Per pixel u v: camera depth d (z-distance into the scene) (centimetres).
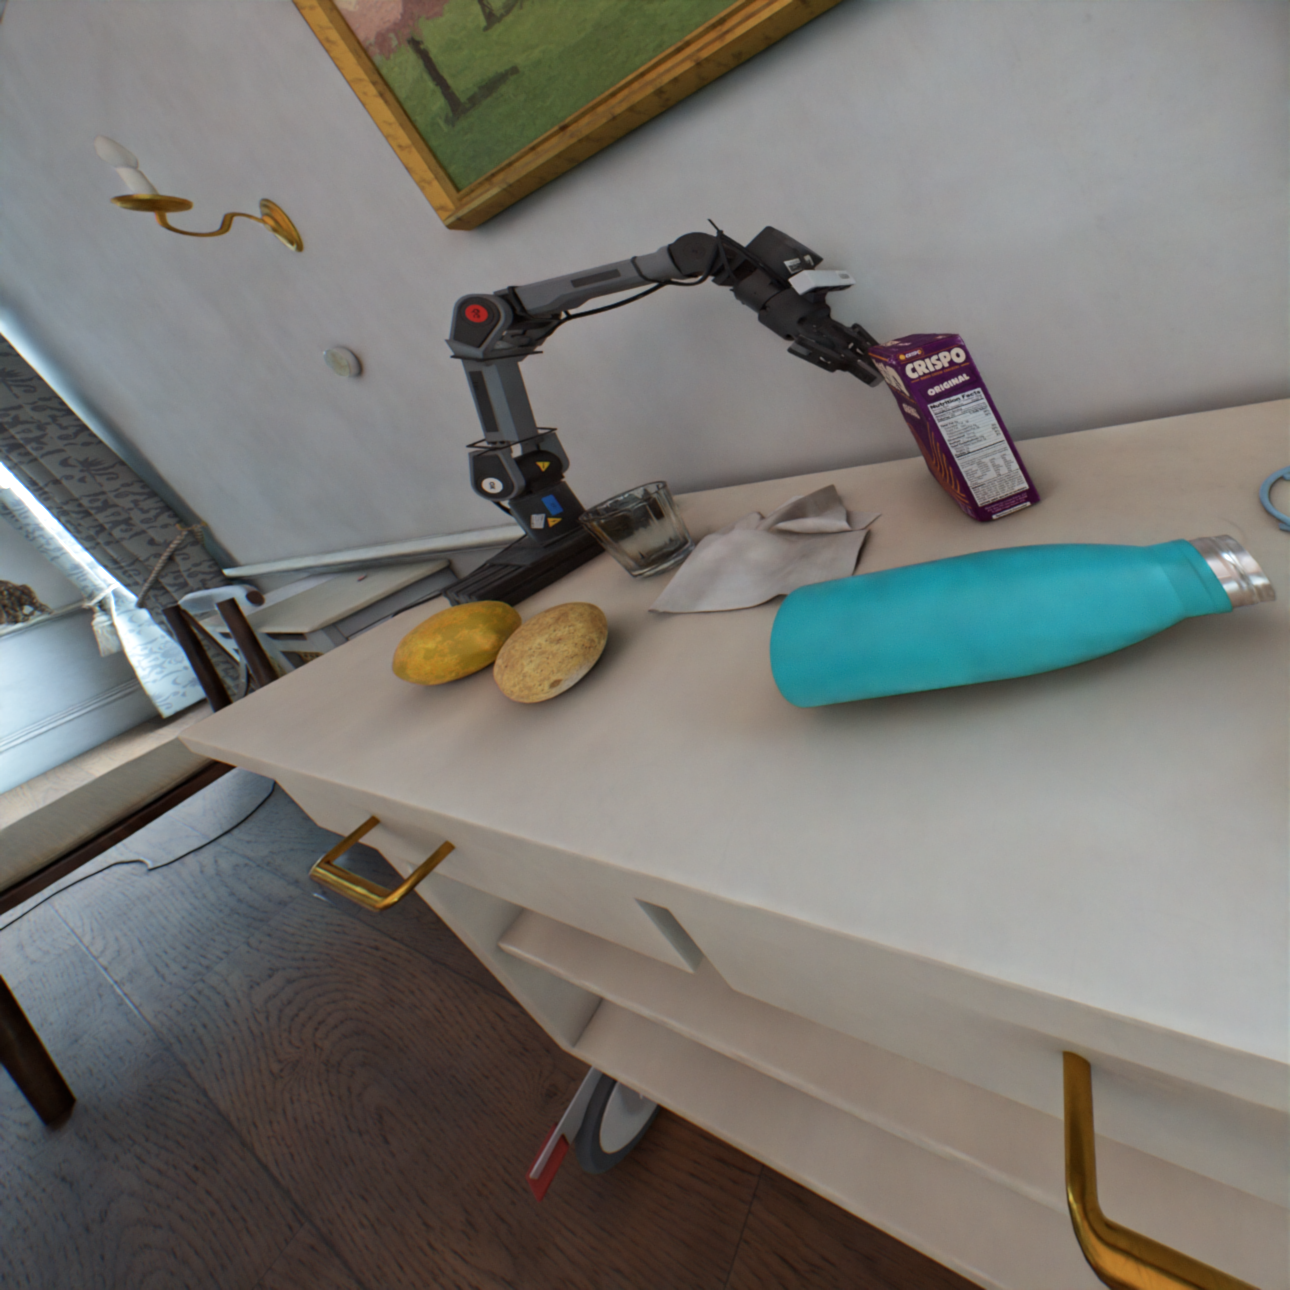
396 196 78.9
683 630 35.4
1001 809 17.1
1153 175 45.1
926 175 51.6
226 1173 61.1
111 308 129.2
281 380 112.9
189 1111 68.6
